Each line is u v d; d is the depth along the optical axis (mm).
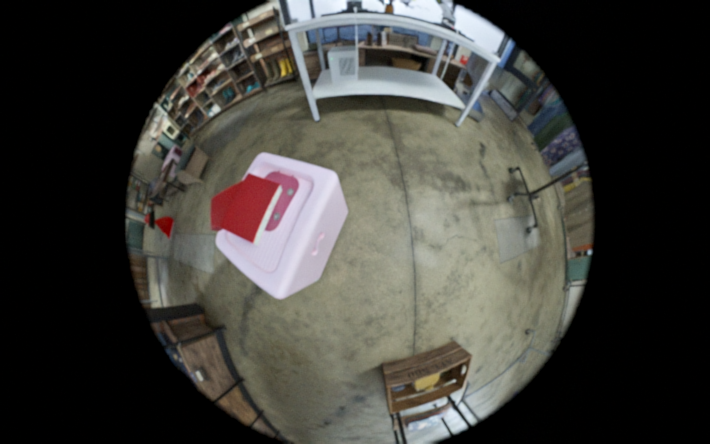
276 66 1052
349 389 483
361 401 438
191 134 1260
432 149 907
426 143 922
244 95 1237
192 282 637
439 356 474
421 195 809
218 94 1007
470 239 732
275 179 440
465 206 789
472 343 534
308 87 667
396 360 548
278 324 617
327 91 806
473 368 450
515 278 629
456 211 781
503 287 625
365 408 407
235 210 307
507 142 1014
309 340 597
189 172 671
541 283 559
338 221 637
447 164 873
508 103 1063
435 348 559
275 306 648
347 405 420
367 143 916
